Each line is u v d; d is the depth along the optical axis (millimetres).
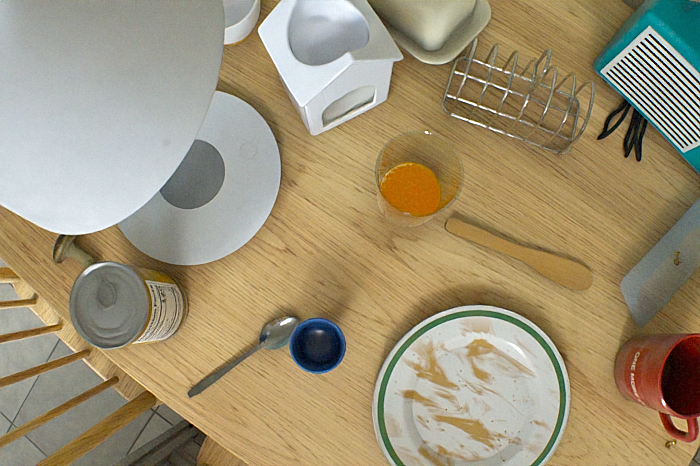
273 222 518
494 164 524
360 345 498
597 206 515
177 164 249
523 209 516
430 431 479
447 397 484
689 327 493
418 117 533
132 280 405
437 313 482
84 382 1225
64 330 796
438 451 475
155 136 232
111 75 201
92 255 516
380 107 535
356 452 482
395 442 467
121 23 198
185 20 225
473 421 480
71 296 400
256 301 507
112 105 208
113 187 237
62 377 1227
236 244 498
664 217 512
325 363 458
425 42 524
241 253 514
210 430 487
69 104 193
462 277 507
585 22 550
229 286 509
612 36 547
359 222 517
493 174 522
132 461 832
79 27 183
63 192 226
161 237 501
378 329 500
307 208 520
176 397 493
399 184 502
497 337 484
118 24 197
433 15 489
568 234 511
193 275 511
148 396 761
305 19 444
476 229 506
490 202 518
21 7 162
